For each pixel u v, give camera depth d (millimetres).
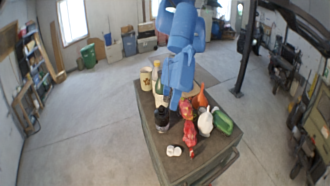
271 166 1003
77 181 979
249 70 2927
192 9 292
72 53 3085
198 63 3109
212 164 522
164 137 578
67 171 1028
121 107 1951
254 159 1154
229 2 4809
